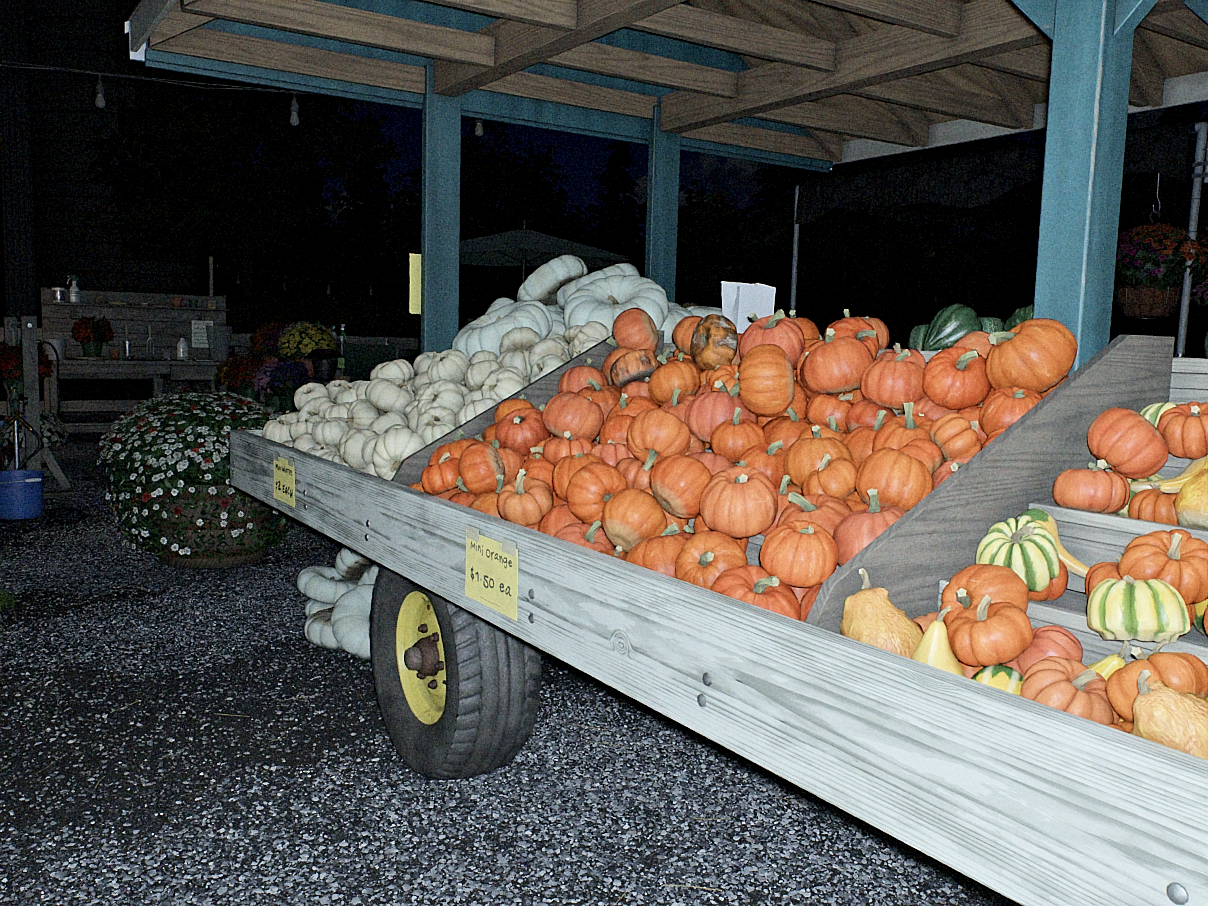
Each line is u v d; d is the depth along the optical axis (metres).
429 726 2.708
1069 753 0.908
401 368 3.139
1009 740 0.958
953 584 1.231
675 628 1.385
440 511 2.012
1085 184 1.630
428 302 3.740
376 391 2.808
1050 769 0.924
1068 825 0.911
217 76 3.318
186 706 3.254
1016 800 0.954
